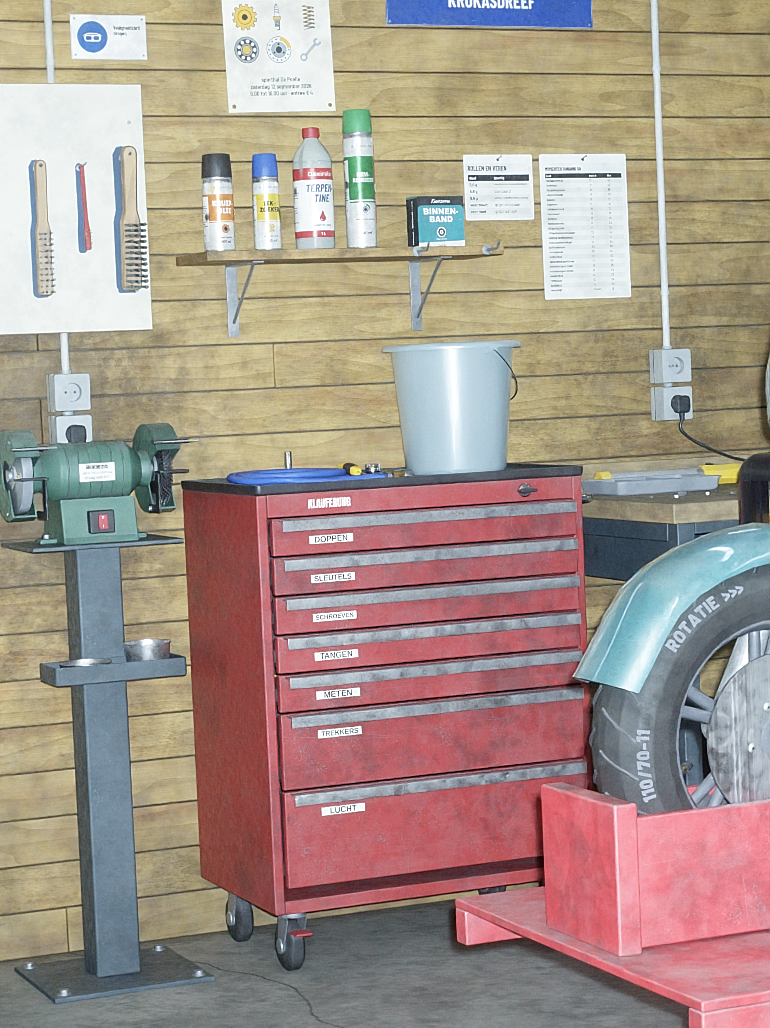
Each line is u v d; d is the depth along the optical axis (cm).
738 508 488.5
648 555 507.2
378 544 476.8
